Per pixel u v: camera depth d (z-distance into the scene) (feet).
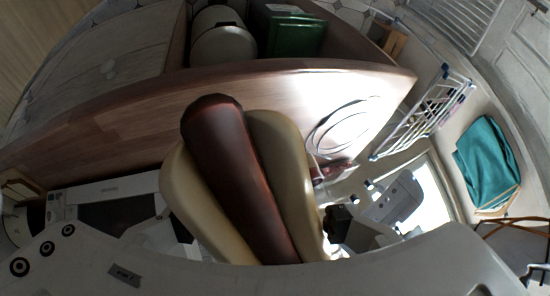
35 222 0.601
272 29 2.013
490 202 1.615
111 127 0.682
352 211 0.287
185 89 0.730
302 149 0.229
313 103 1.127
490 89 1.680
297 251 0.314
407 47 3.779
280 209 0.275
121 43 1.063
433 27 2.683
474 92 2.176
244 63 0.841
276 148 0.215
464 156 2.578
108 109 0.600
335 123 1.433
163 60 0.918
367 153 3.204
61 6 0.165
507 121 1.359
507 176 1.344
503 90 1.411
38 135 0.384
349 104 1.245
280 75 0.859
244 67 0.822
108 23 1.453
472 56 2.027
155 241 0.219
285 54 2.375
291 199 0.254
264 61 0.873
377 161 3.140
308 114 1.208
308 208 0.259
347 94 1.159
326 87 1.037
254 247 0.264
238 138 0.183
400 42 3.673
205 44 1.986
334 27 2.067
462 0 1.536
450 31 2.368
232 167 0.190
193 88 0.744
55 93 0.638
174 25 1.300
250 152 0.200
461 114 2.698
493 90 1.617
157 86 0.686
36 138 0.373
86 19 0.937
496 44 1.211
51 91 0.648
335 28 2.057
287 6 2.334
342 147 1.926
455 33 2.247
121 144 0.803
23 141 0.312
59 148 0.537
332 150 1.890
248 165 0.200
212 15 2.220
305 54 2.470
